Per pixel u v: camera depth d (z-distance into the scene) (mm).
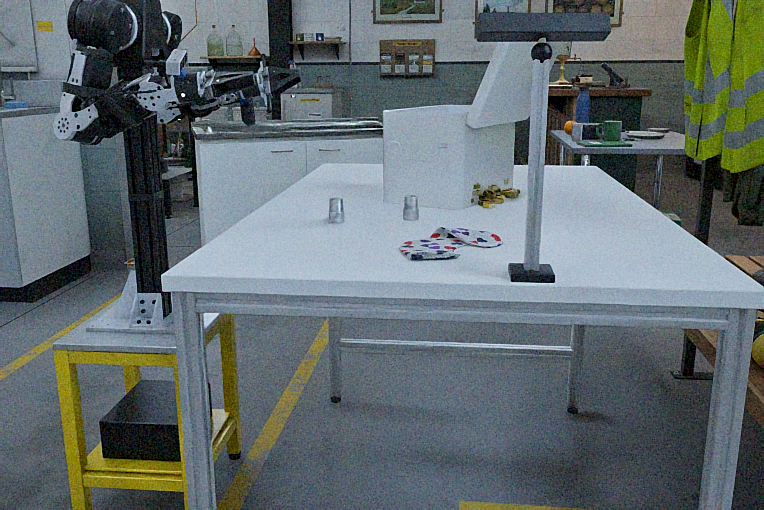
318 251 1169
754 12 1775
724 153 2013
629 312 995
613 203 1572
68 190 3755
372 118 3978
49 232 3594
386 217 1436
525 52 1468
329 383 2406
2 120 3211
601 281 997
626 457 2071
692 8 2244
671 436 2188
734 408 1004
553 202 1587
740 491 1902
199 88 1405
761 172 2181
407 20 7498
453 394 2478
